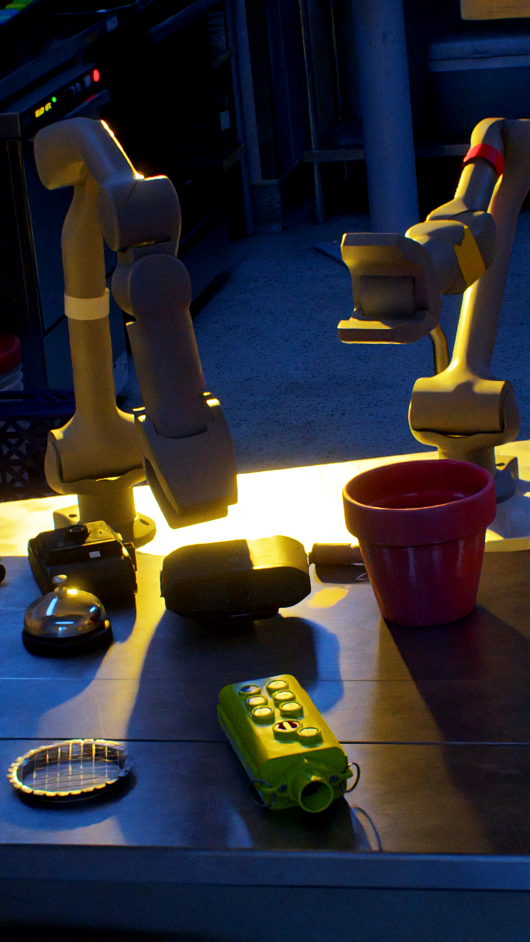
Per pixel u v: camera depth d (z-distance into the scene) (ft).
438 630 7.608
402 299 8.492
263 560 7.734
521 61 25.191
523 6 11.009
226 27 25.008
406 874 6.277
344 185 27.275
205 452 8.080
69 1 21.269
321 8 26.994
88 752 6.984
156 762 6.909
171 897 7.228
